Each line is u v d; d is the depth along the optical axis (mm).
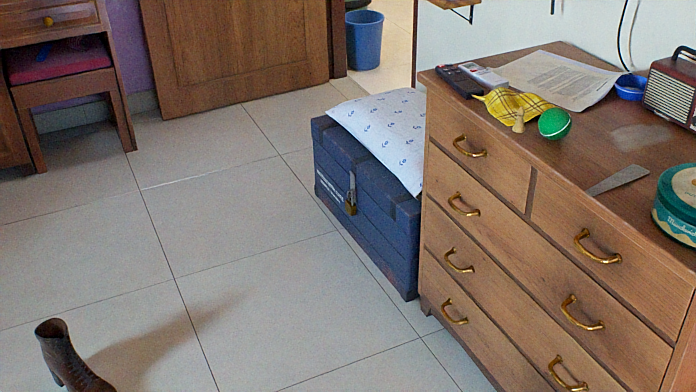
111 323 2101
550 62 1701
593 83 1588
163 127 3160
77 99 3138
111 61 2840
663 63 1414
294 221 2525
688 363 1157
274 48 3279
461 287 1819
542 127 1356
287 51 3319
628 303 1229
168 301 2179
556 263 1395
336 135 2361
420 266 2019
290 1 3195
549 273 1427
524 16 1961
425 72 1668
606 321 1296
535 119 1455
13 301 2192
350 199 2311
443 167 1730
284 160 2892
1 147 2699
